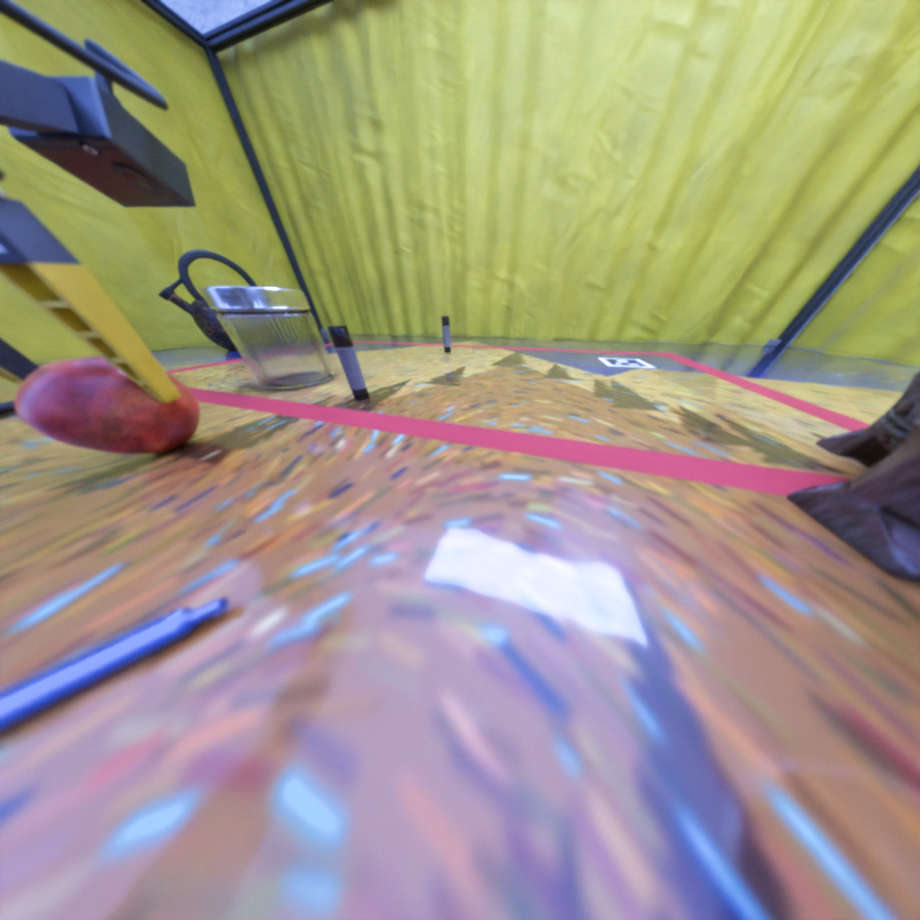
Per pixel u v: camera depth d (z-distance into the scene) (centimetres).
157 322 61.8
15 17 9.5
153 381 14.3
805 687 6.5
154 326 61.5
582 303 72.7
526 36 47.9
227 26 56.5
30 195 44.2
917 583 9.0
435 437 19.3
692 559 9.9
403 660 7.1
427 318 88.9
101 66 11.4
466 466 15.8
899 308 44.1
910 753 5.6
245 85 64.2
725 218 54.9
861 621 7.9
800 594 8.6
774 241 54.7
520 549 10.3
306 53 57.4
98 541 10.8
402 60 53.8
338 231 80.2
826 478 14.4
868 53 39.0
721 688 6.5
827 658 7.1
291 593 8.8
